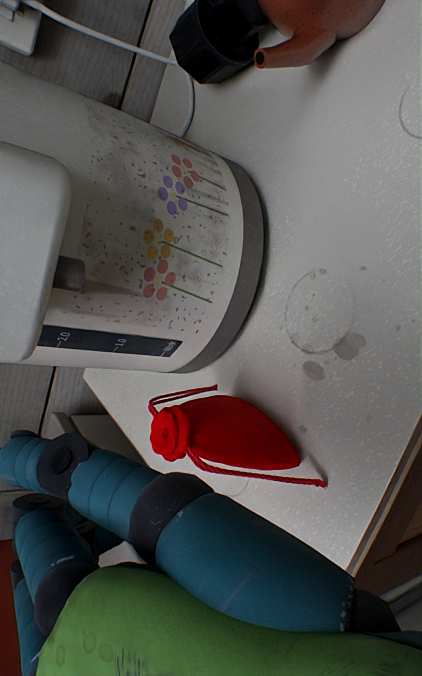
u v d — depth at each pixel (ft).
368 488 0.884
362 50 1.001
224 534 0.278
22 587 0.403
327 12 0.901
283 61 0.930
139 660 0.228
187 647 0.226
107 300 0.923
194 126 1.539
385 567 1.110
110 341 1.007
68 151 0.820
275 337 1.128
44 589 0.290
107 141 0.889
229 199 1.085
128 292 0.938
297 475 1.028
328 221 1.035
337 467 0.946
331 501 0.949
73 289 0.689
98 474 0.357
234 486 1.190
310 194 1.088
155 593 0.260
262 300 1.180
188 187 0.999
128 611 0.251
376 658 0.205
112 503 0.337
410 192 0.879
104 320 0.952
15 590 0.413
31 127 0.780
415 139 0.879
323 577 0.252
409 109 0.894
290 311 1.098
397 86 0.920
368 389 0.908
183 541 0.283
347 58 1.035
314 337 1.031
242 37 1.210
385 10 0.960
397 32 0.930
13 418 1.980
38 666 0.274
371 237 0.940
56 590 0.285
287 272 1.120
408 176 0.885
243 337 1.224
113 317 0.958
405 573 1.242
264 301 1.174
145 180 0.925
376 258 0.926
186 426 0.887
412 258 0.863
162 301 0.996
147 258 0.933
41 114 0.805
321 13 0.904
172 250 0.965
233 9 1.132
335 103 1.053
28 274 0.610
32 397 1.995
